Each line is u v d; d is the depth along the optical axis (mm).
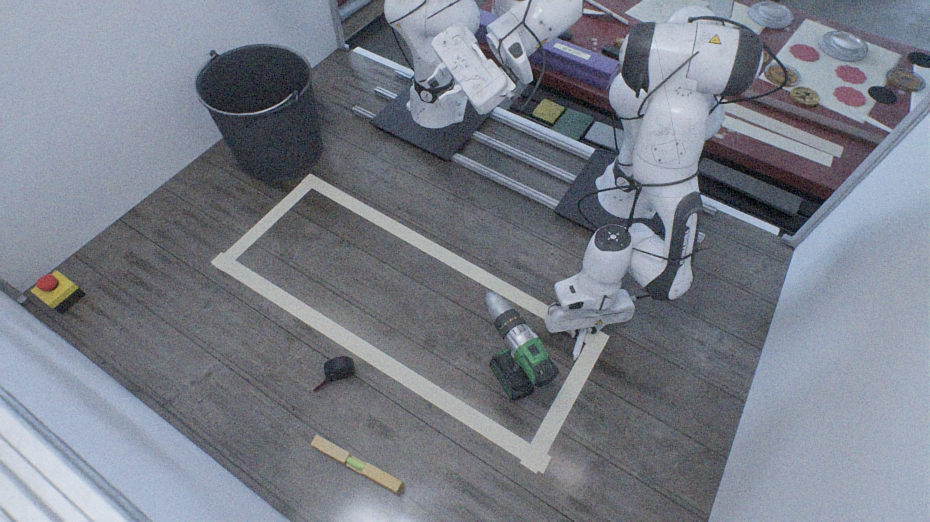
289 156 1428
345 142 1594
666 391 1170
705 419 1136
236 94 1489
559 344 1229
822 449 758
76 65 1146
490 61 946
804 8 3686
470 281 1322
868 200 1077
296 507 1022
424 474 1061
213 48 1424
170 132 1429
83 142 1237
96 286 1293
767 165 1718
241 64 1447
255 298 1283
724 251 1391
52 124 1160
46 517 160
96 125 1245
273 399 1142
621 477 1065
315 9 1681
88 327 1230
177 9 1286
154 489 359
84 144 1241
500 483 1054
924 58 2044
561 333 1245
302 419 1119
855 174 1173
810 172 1687
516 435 1108
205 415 1119
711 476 1070
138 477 357
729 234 1423
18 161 1135
